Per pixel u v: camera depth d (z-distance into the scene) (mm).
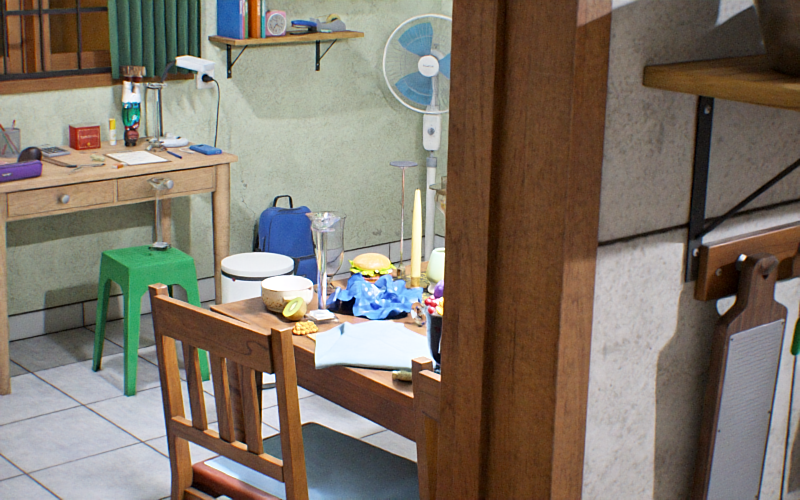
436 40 6400
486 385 1371
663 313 1404
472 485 1400
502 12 1277
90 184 4794
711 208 1420
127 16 5218
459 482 1416
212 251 5817
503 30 1283
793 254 1513
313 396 4811
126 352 4748
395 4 6191
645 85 1301
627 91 1293
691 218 1394
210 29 5579
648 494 1454
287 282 3353
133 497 3993
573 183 1257
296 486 2776
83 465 4200
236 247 5895
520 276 1318
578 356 1315
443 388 1431
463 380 1387
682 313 1425
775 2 1224
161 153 5141
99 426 4500
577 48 1223
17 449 4305
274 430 4506
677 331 1426
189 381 2918
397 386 2804
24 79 5127
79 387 4836
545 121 1262
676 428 1462
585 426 1345
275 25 5598
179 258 4820
